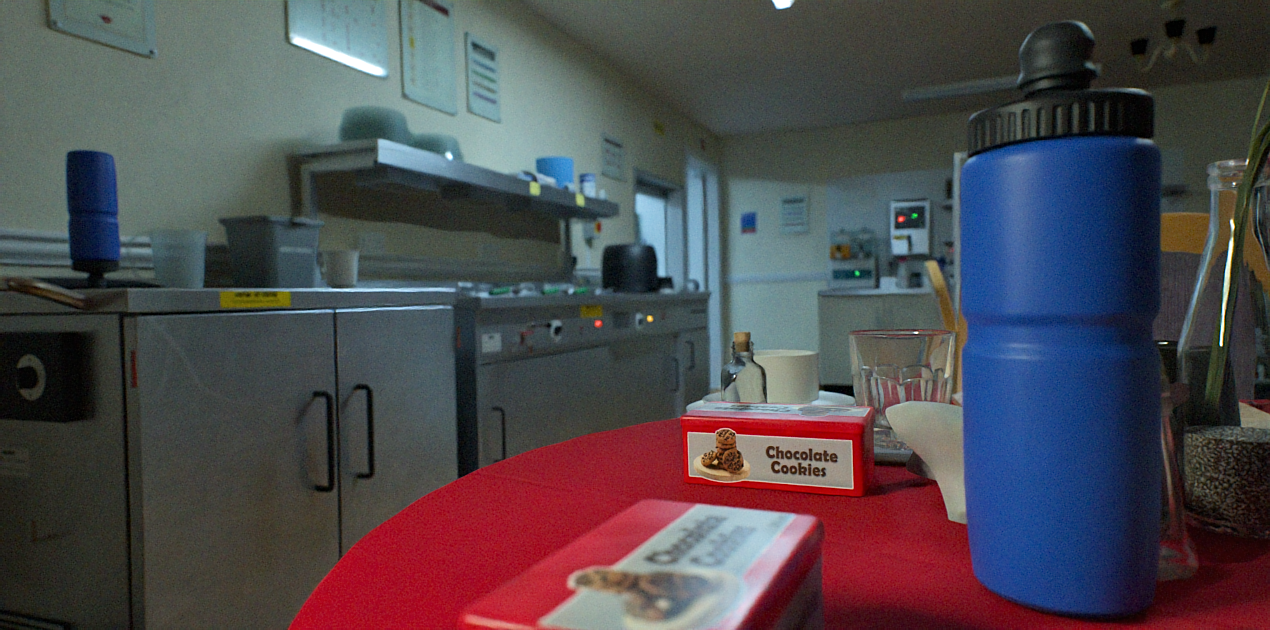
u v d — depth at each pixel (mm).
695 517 295
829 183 6938
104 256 1394
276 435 1541
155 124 2109
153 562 1310
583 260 4543
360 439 1756
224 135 2302
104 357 1310
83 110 1940
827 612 327
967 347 347
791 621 244
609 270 4255
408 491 1910
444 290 2052
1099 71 5291
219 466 1424
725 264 7334
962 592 347
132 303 1279
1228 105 5843
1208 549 401
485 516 478
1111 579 310
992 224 326
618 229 5040
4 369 1362
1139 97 308
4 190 1780
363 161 2404
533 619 207
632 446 686
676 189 6198
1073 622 316
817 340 7026
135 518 1299
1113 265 305
